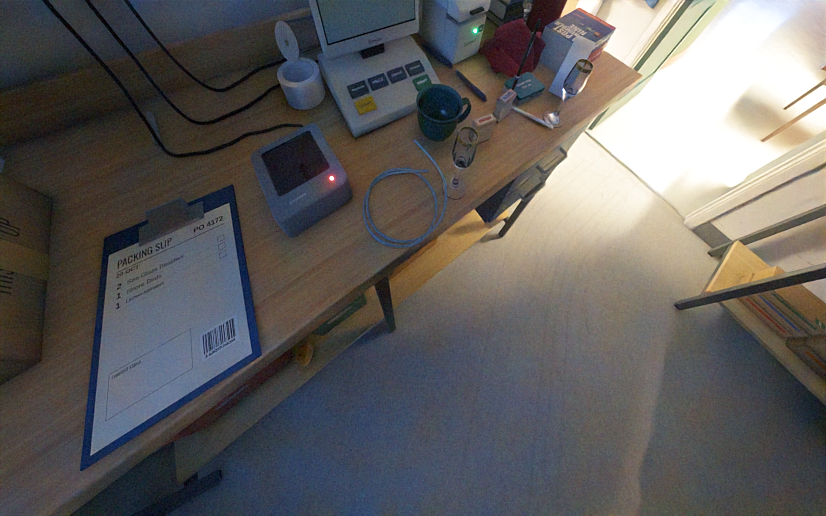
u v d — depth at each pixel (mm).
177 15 483
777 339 1112
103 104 478
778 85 2423
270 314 334
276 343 319
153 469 927
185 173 434
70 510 260
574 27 622
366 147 486
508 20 721
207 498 899
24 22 389
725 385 1163
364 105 491
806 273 893
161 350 304
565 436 1041
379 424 1026
